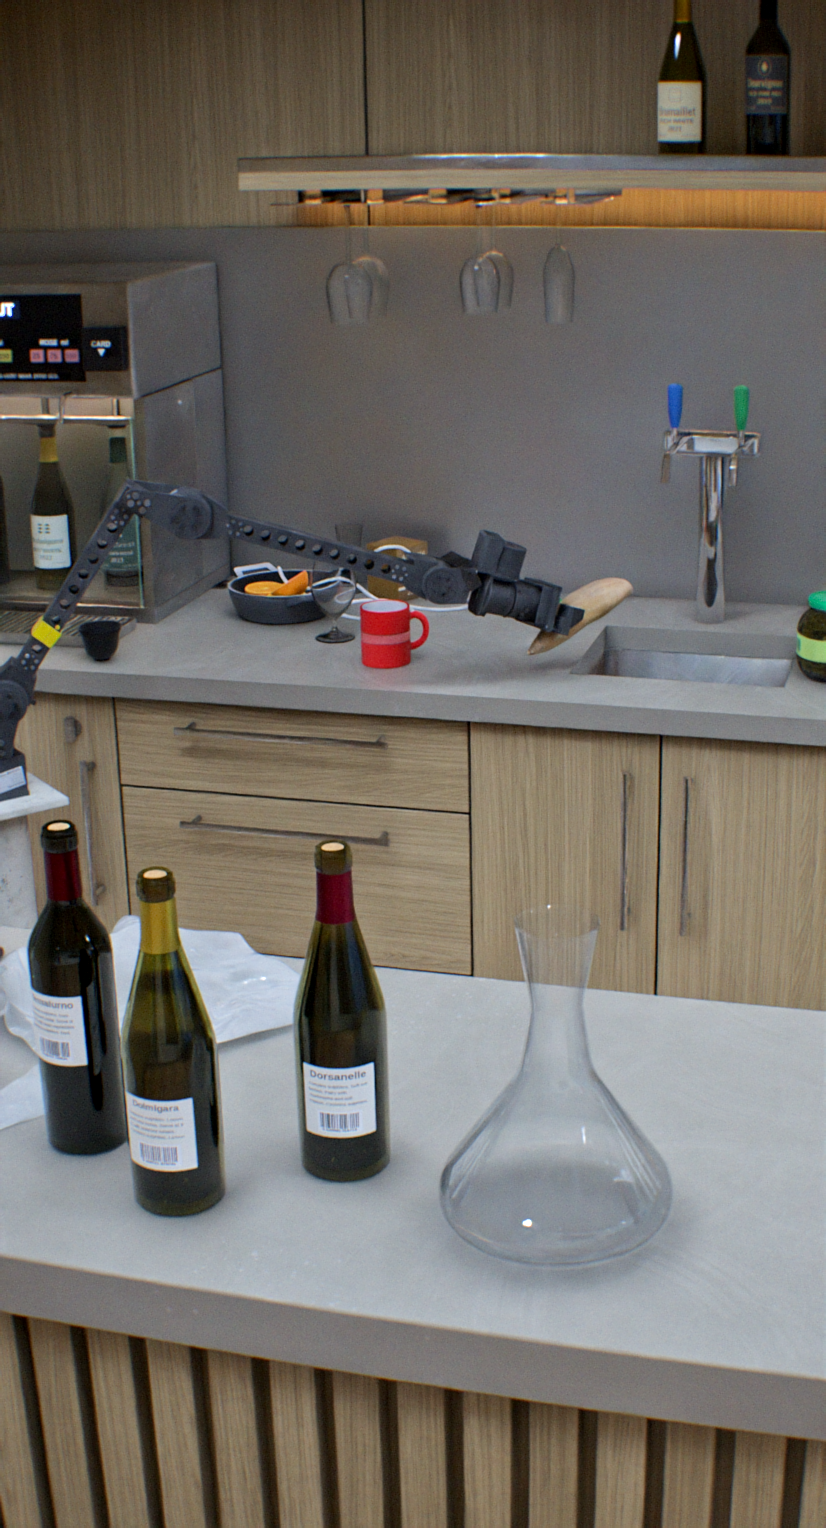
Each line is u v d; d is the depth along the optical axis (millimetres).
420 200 3238
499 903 3152
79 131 3604
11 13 3564
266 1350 1545
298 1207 1657
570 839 3082
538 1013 1999
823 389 3379
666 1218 1629
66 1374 1660
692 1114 1795
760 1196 1657
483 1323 1493
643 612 3484
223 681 3137
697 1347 1456
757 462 3452
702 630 3365
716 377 3424
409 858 3170
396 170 3167
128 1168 1720
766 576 3514
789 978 3056
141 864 3311
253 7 3440
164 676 3163
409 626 3184
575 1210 1645
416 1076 1876
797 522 3467
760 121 3116
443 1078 1872
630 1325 1486
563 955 3150
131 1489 1684
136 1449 1666
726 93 3271
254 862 3250
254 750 3184
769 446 3437
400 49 3396
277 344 3624
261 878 3256
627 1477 1534
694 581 3553
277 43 3451
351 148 3478
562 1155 1731
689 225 3361
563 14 3301
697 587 3403
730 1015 1984
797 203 3299
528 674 3133
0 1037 1963
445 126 3420
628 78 3307
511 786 3081
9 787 2975
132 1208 1657
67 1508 1715
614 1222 1625
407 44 3390
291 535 2943
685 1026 1964
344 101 3453
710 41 3249
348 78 3438
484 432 3571
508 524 3615
